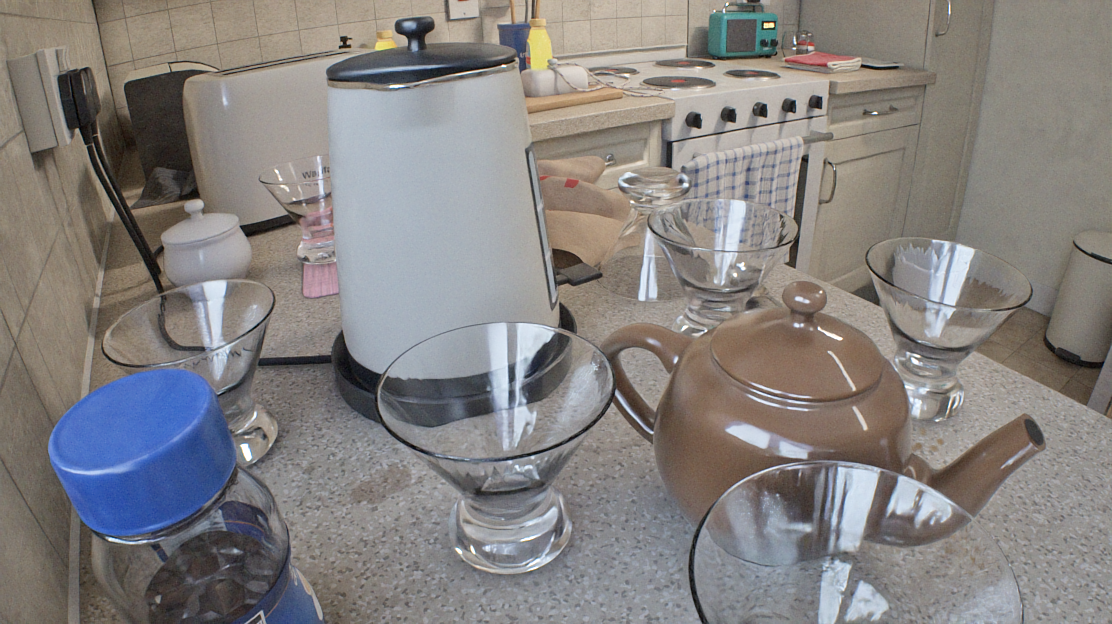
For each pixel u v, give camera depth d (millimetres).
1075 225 2065
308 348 508
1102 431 357
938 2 1852
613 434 399
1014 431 226
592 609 286
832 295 547
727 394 268
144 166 997
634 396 360
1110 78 1791
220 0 1335
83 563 307
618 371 360
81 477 168
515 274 396
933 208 2314
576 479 365
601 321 525
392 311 386
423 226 361
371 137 346
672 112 1392
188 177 954
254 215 740
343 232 388
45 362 377
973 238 2473
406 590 299
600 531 329
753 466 253
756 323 284
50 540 285
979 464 237
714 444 263
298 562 315
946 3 1888
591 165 733
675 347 319
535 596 294
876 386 261
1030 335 2138
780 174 1595
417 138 341
